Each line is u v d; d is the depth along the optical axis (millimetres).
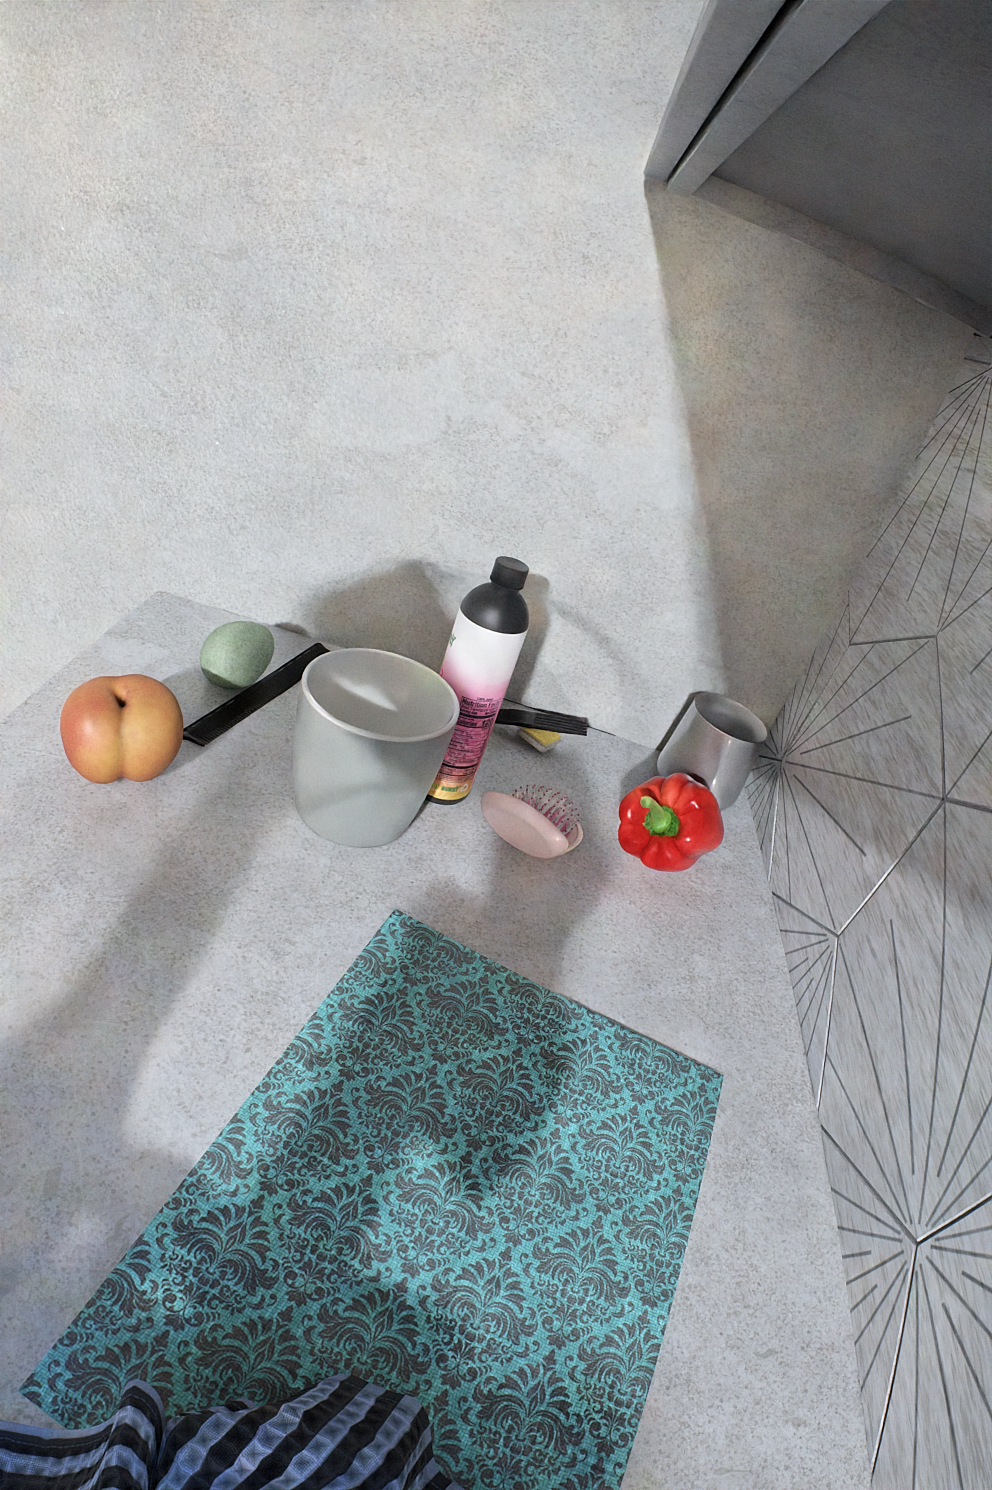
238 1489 204
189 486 706
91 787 522
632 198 527
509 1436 273
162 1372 255
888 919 480
